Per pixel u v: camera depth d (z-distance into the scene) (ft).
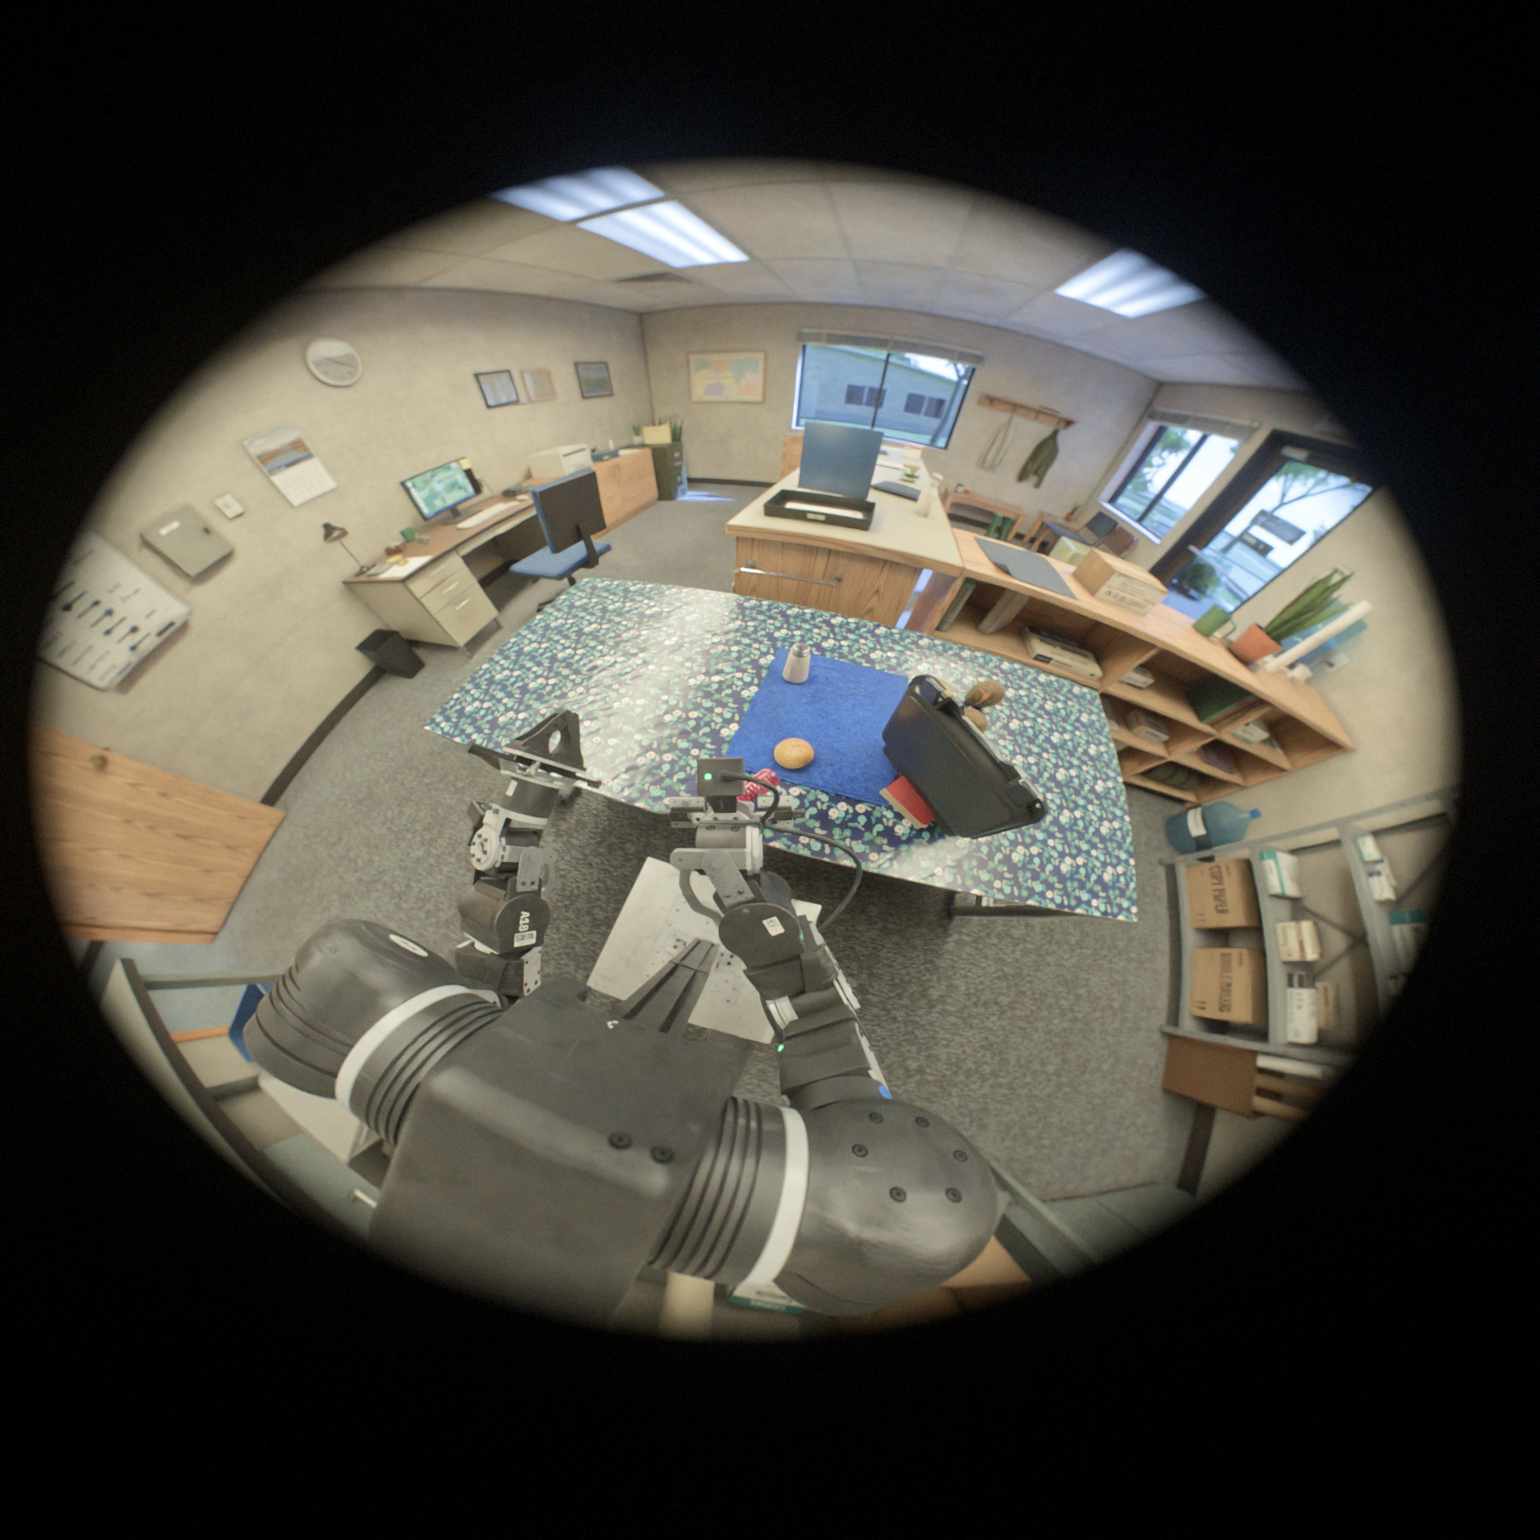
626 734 2.319
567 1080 0.298
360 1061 0.240
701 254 2.482
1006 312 3.333
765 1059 2.868
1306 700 2.079
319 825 4.059
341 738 5.061
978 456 8.510
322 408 2.257
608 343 5.960
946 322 4.692
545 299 3.579
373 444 3.405
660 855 4.197
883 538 2.791
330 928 0.385
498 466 6.119
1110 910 1.615
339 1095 0.201
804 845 1.927
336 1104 1.329
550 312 3.964
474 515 5.491
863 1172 0.237
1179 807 4.472
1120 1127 1.782
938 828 1.978
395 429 3.550
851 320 5.373
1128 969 3.086
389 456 3.814
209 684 2.735
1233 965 2.121
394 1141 0.184
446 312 2.459
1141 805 4.526
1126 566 2.339
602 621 3.008
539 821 1.088
